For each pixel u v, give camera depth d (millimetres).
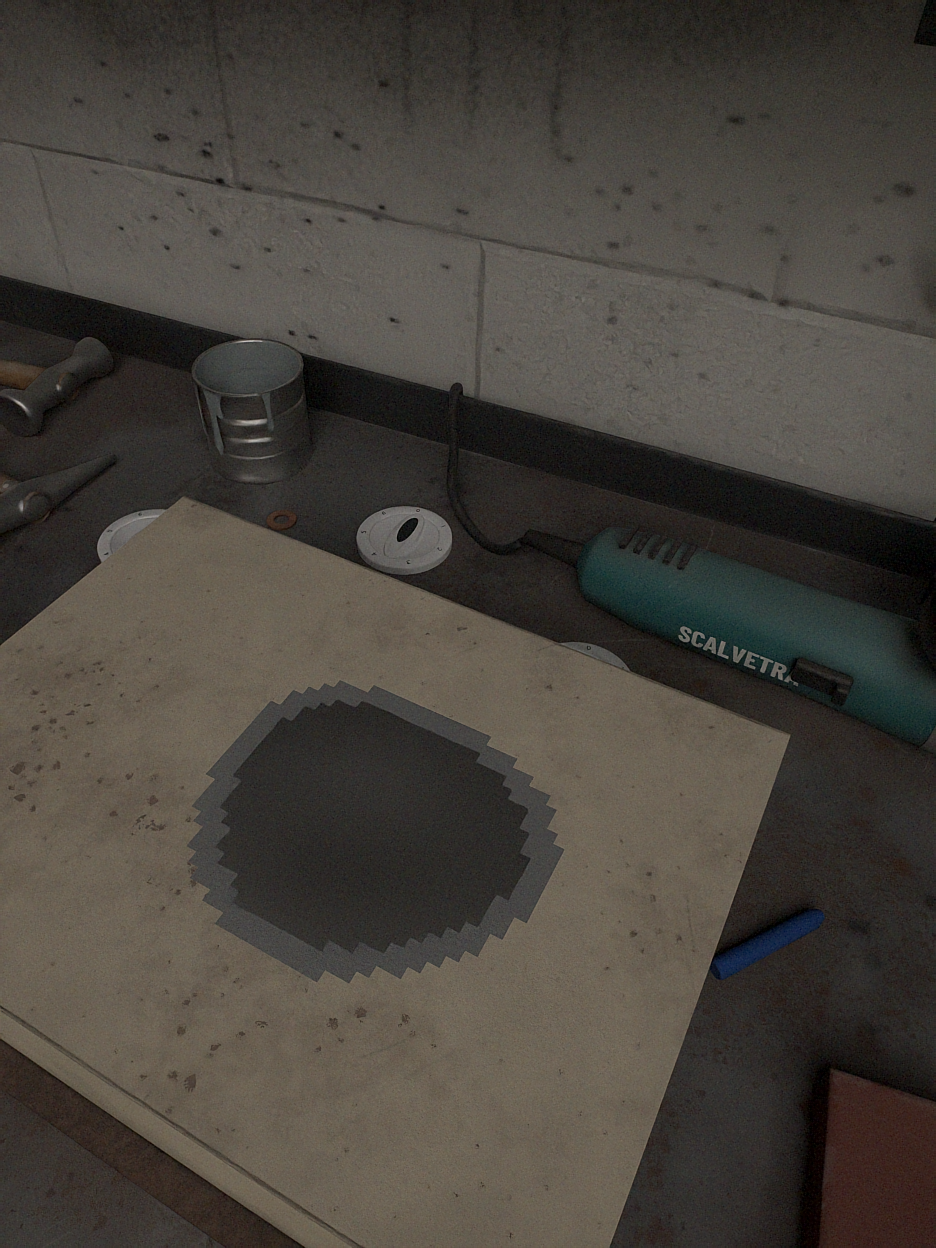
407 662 419
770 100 491
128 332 747
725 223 544
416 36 545
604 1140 281
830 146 494
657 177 542
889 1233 317
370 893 340
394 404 682
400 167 605
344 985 313
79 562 584
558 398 673
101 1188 340
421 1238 261
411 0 533
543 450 653
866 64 463
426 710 400
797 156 504
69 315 762
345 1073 293
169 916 329
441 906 335
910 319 536
